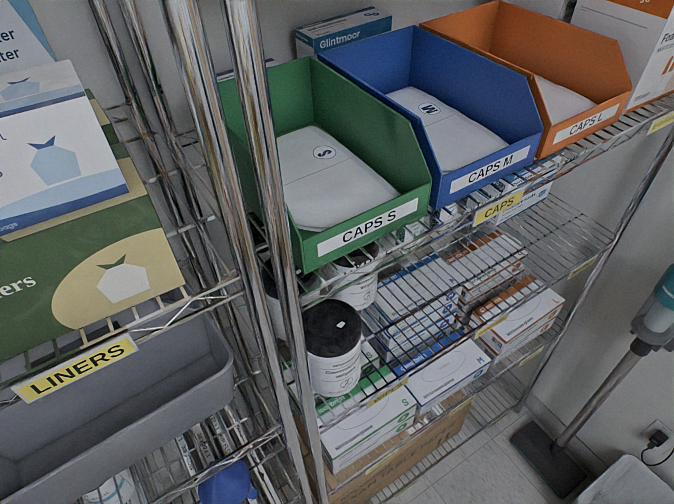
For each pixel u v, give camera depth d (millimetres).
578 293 1306
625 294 1239
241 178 636
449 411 1249
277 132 790
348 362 786
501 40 920
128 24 655
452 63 768
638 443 1423
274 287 832
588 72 797
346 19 813
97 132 337
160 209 906
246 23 312
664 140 942
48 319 402
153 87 724
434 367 1249
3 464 659
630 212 1066
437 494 1637
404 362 1262
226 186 386
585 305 1374
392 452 1160
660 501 1394
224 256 1078
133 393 758
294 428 757
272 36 817
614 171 1121
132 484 993
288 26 822
